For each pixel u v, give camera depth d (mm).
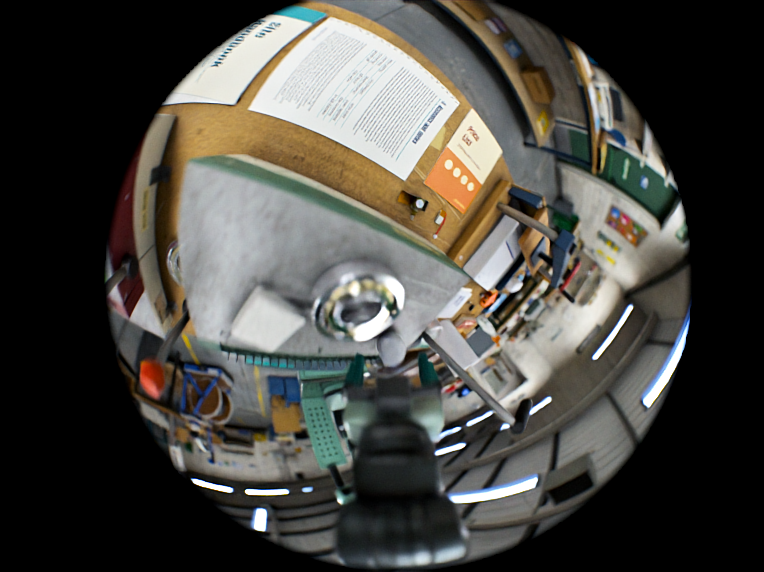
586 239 2268
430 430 118
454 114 219
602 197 1116
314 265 154
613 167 628
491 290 687
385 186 275
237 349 171
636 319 1183
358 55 99
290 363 349
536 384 2982
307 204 117
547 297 2930
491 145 286
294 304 170
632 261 1061
